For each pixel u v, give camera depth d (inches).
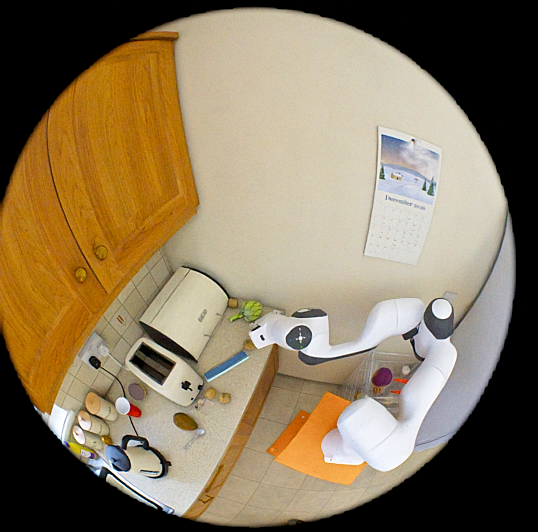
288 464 17.60
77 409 17.44
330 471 15.19
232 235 31.46
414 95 9.00
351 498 18.64
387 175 17.31
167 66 13.29
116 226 16.65
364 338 20.61
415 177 15.68
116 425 20.98
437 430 12.58
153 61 11.08
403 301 18.92
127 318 32.55
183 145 22.36
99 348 24.07
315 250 27.92
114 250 17.02
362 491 19.94
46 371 8.07
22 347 5.72
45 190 7.92
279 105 16.80
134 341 34.33
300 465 17.16
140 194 18.60
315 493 25.95
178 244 37.44
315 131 17.67
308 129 17.78
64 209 10.48
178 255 39.64
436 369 10.81
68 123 7.06
